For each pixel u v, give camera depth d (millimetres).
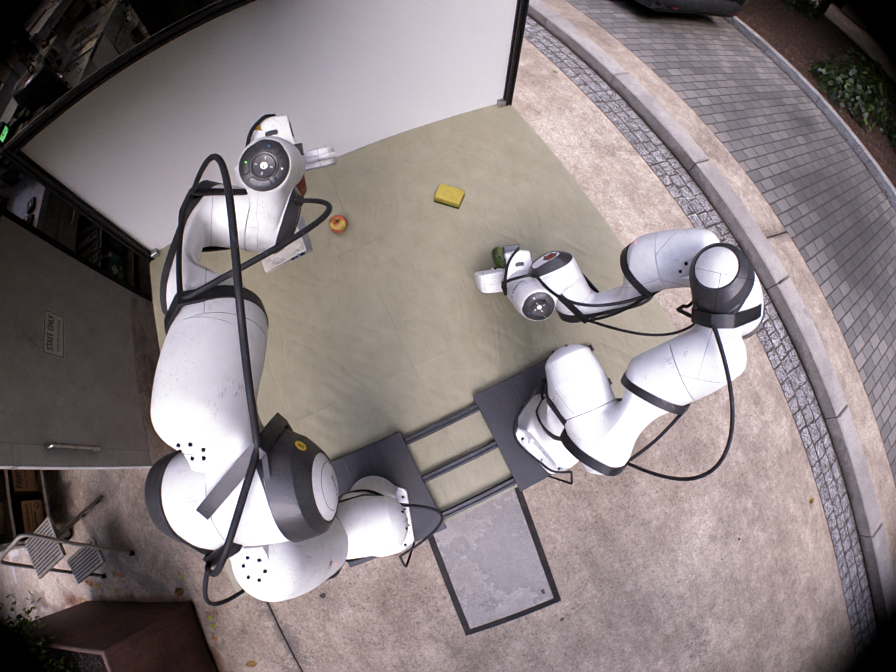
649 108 2181
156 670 954
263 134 496
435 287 1100
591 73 2448
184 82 691
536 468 931
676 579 1464
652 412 526
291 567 318
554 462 882
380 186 1208
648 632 1386
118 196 854
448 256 1129
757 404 1709
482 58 1080
